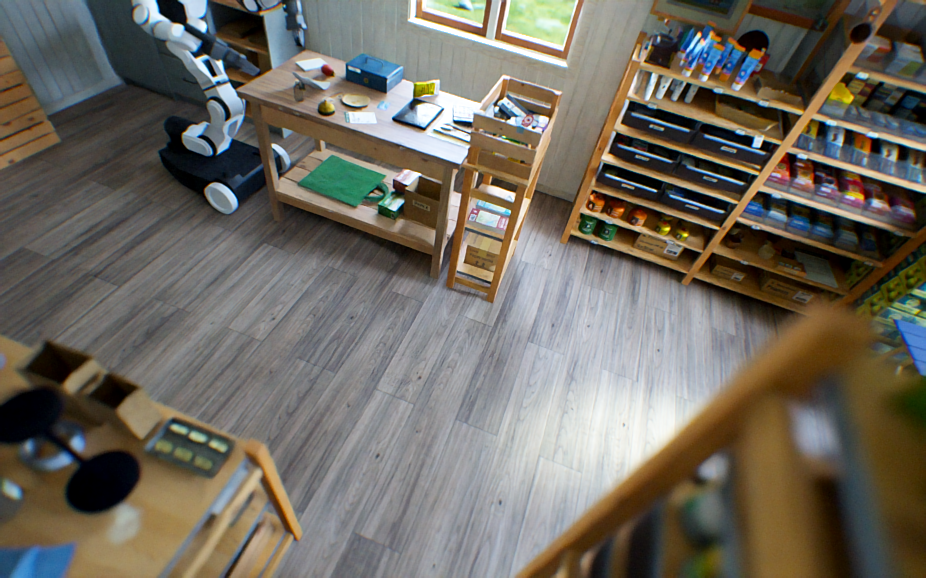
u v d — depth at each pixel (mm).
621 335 2706
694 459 546
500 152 2078
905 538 297
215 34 3151
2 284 2317
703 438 514
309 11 3221
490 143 2064
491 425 2200
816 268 2879
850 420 355
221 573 1283
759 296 2974
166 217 2796
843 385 377
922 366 2249
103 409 1087
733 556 434
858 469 332
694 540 581
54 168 2937
